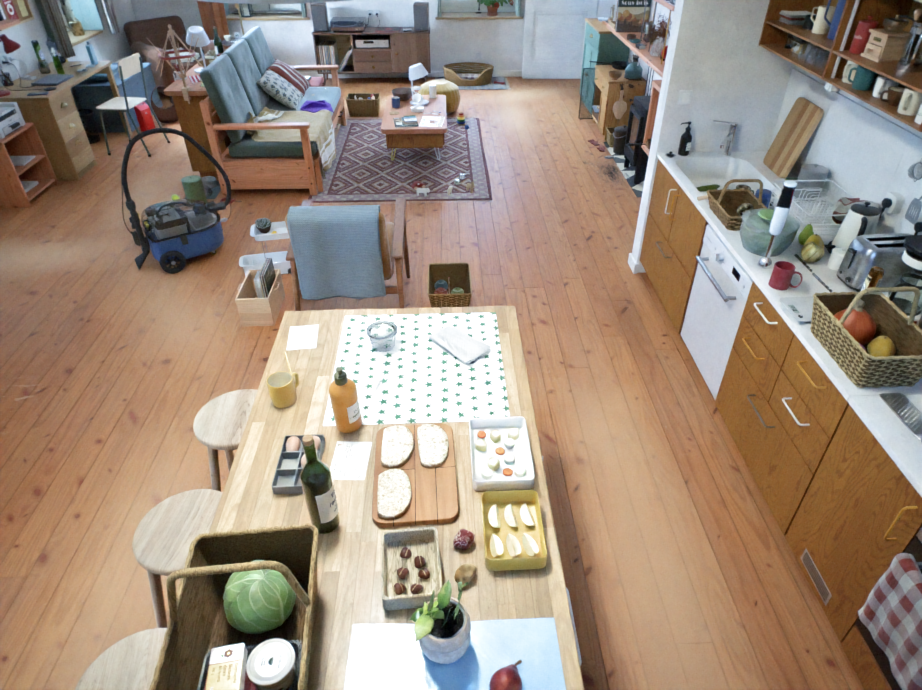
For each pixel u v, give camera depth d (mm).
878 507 2004
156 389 3453
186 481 2933
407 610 1460
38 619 2390
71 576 2536
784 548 2654
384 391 2075
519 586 1511
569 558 2612
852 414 2121
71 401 3372
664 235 3900
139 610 2420
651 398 3410
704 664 2264
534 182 5786
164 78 7506
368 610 1460
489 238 4896
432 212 5266
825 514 2290
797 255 2873
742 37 3581
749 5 3484
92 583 2511
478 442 1850
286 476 1778
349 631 1420
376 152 6375
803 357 2406
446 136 6770
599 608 2434
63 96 5564
